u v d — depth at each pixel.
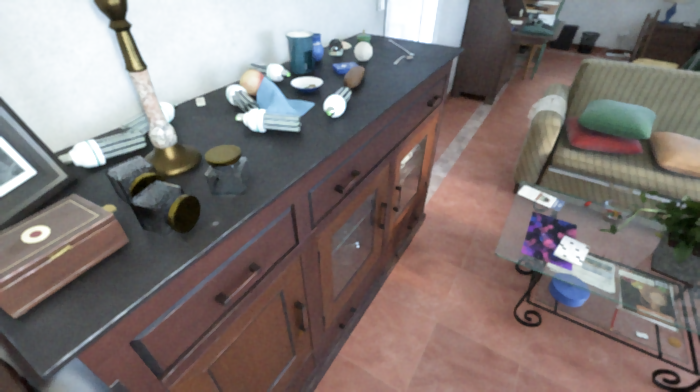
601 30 5.461
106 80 0.877
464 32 3.635
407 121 1.346
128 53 0.614
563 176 2.214
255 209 0.653
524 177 2.347
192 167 0.754
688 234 1.219
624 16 5.230
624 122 1.947
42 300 0.489
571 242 1.491
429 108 1.548
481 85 3.758
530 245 1.486
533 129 2.162
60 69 0.788
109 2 0.555
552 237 1.526
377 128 1.108
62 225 0.511
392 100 1.083
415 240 2.127
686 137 2.032
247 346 0.893
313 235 0.970
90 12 0.801
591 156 2.109
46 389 1.014
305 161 0.791
